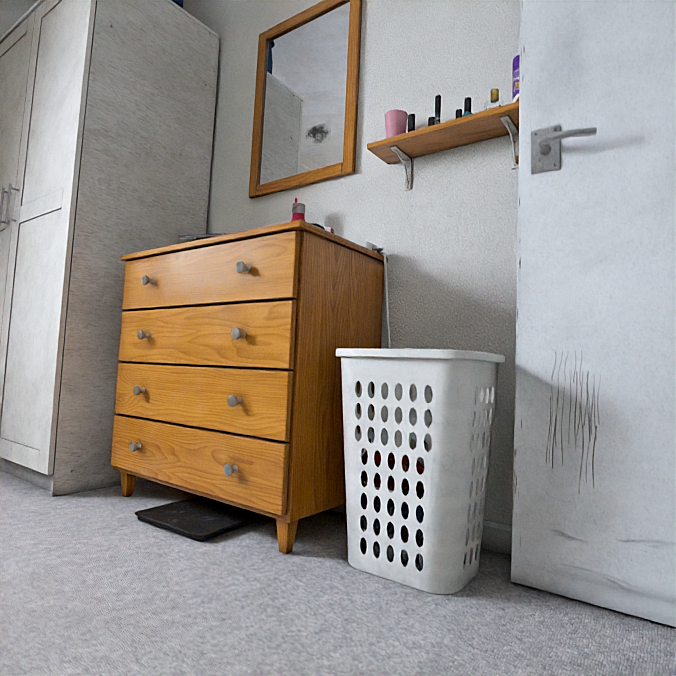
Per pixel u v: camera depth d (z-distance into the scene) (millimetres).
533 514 1053
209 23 2269
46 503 1509
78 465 1655
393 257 1555
